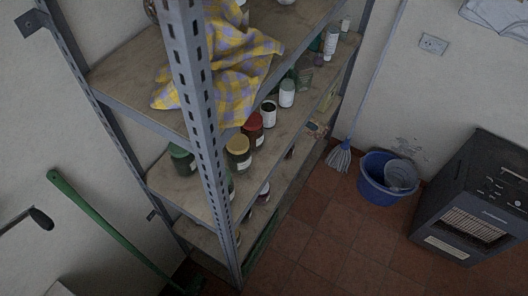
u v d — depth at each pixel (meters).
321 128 1.746
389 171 2.025
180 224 1.390
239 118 0.585
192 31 0.357
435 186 1.839
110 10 0.644
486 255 1.613
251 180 1.028
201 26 0.368
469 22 1.275
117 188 0.947
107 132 0.783
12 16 0.465
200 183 1.011
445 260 1.904
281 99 1.175
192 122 0.492
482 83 1.438
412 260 1.897
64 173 0.728
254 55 0.644
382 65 1.669
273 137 1.132
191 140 0.544
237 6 0.653
